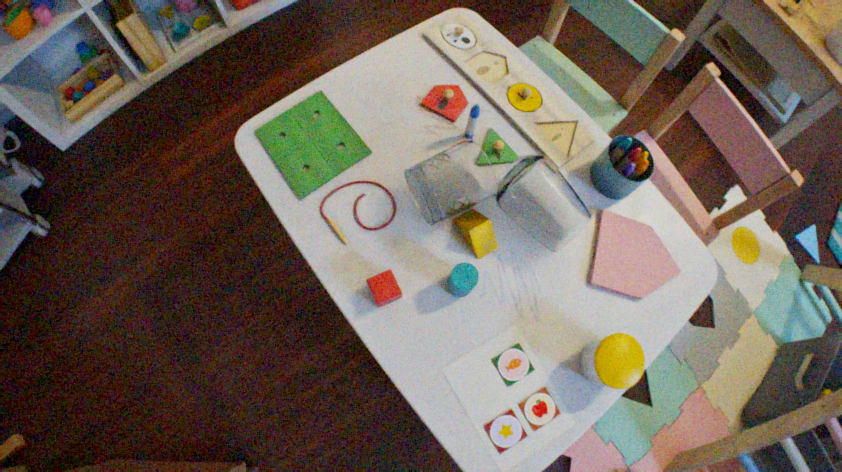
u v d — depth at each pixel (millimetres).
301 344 937
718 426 859
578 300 506
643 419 874
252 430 863
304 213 539
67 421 830
